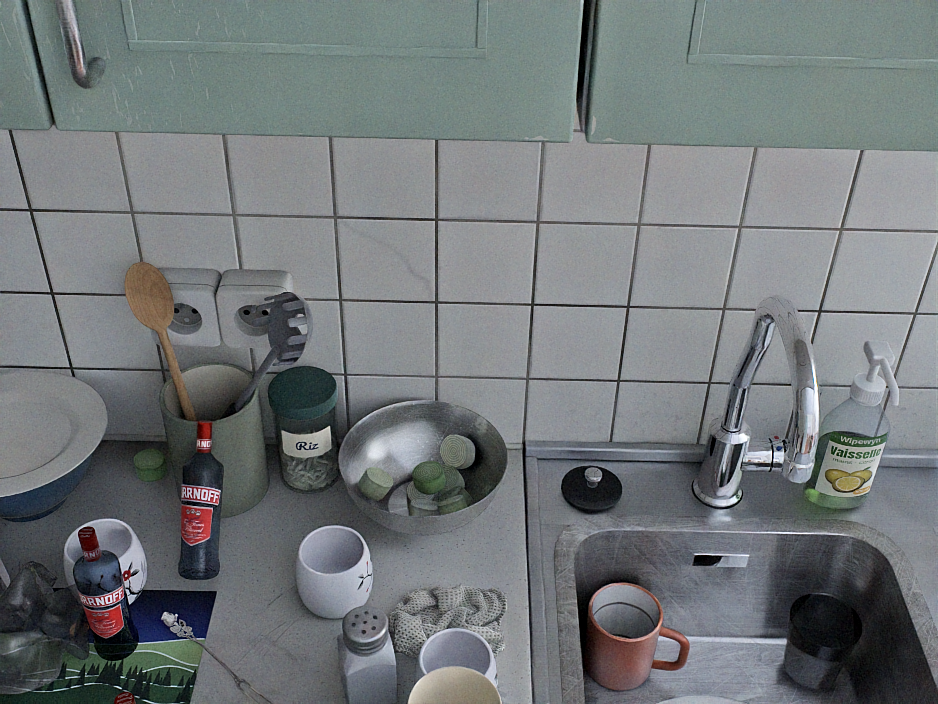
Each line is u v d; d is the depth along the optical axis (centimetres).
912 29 64.4
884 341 112.1
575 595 112.1
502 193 108.1
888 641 115.6
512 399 124.2
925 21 64.1
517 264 113.1
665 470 126.7
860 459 117.3
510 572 113.6
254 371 122.2
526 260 112.8
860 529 119.8
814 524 120.3
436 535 117.4
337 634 107.1
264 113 68.1
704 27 64.4
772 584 123.9
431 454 123.6
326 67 66.2
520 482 123.8
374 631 95.6
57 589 110.3
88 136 104.8
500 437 118.3
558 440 128.0
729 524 120.0
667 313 116.7
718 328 117.8
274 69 66.3
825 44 65.0
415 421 123.5
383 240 111.6
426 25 64.5
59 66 66.4
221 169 106.8
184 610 108.6
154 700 100.6
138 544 106.5
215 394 120.0
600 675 121.9
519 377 122.3
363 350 120.2
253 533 117.1
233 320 113.0
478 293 115.4
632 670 120.2
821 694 123.0
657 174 106.6
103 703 100.2
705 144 69.1
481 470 120.7
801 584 123.8
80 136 104.8
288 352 108.2
